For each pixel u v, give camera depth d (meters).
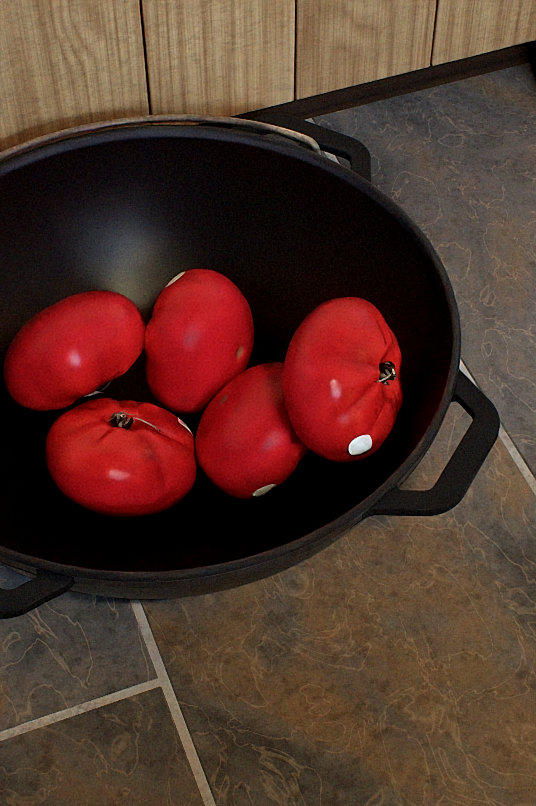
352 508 0.834
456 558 0.998
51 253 1.069
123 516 0.970
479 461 0.863
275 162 1.052
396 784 0.892
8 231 1.048
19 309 1.057
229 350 0.998
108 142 1.054
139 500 0.956
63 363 0.963
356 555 1.000
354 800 0.885
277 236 1.072
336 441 0.899
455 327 0.925
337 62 1.171
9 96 1.076
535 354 1.119
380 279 1.021
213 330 0.984
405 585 0.984
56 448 0.957
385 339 0.926
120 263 1.088
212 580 0.815
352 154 1.042
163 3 1.065
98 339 0.972
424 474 1.045
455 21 1.185
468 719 0.920
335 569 0.992
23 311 1.059
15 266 1.055
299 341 0.905
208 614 0.970
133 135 1.054
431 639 0.957
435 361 0.945
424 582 0.986
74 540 0.961
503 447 1.060
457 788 0.890
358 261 1.036
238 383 0.977
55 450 0.957
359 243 1.033
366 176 1.027
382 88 1.308
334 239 1.048
